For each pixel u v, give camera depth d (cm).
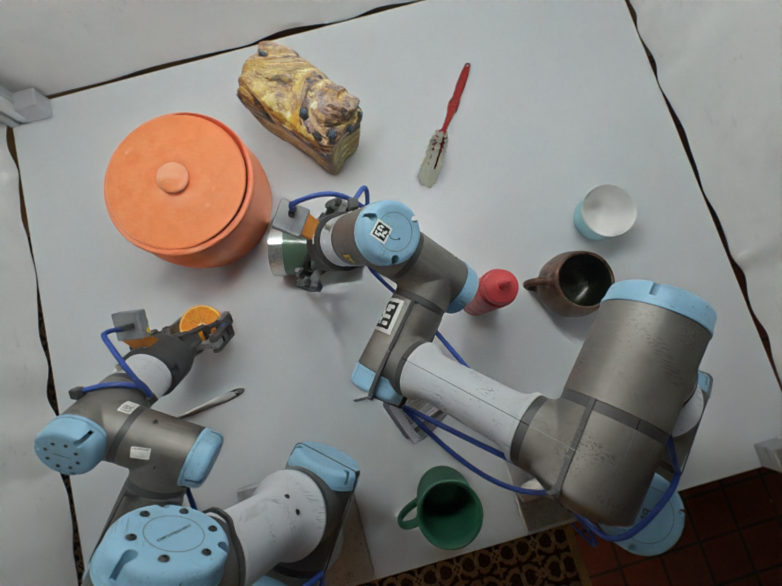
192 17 65.3
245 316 66.6
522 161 69.3
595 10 72.8
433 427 58.8
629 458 25.2
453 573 137.6
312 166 69.8
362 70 72.0
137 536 22.8
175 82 72.3
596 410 26.7
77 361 66.0
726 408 63.5
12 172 69.3
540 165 69.2
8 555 52.5
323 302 66.7
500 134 70.0
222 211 55.3
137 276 67.7
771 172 56.6
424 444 63.5
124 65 70.8
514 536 61.5
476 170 69.2
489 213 68.2
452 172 69.3
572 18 72.7
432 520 57.5
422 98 71.1
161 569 21.2
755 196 60.2
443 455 63.2
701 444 62.8
